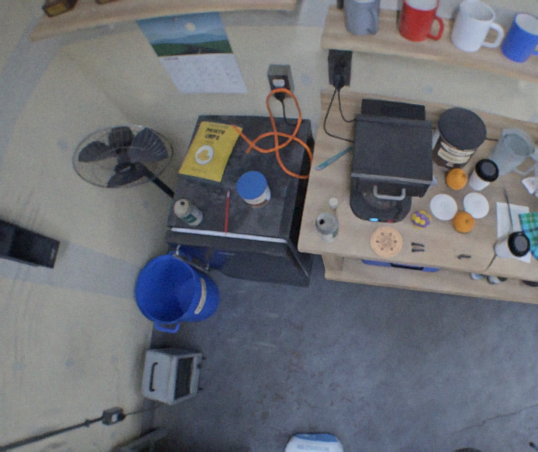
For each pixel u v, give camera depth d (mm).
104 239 1277
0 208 738
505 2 615
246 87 1072
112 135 1019
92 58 887
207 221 1141
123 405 1482
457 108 955
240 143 1200
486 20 622
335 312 1916
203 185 1168
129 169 1058
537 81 673
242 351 1873
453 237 1044
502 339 1879
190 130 1375
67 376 1088
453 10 674
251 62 945
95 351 1267
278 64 950
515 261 1029
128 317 1514
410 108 815
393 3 685
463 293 1755
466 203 1053
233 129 1167
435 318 1907
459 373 1845
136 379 1605
